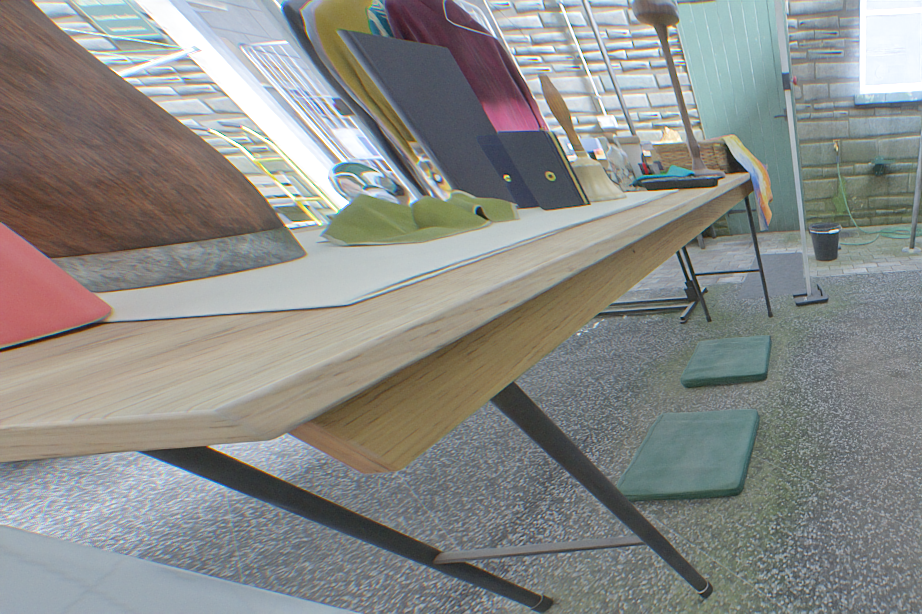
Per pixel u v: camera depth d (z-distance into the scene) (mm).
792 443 1033
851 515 823
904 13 2625
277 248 263
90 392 117
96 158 196
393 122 1188
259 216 255
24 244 159
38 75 184
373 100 1148
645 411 1199
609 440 1085
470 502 912
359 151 3188
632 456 1022
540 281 230
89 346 151
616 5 2449
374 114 1151
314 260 268
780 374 1350
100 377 126
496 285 200
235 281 225
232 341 147
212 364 130
